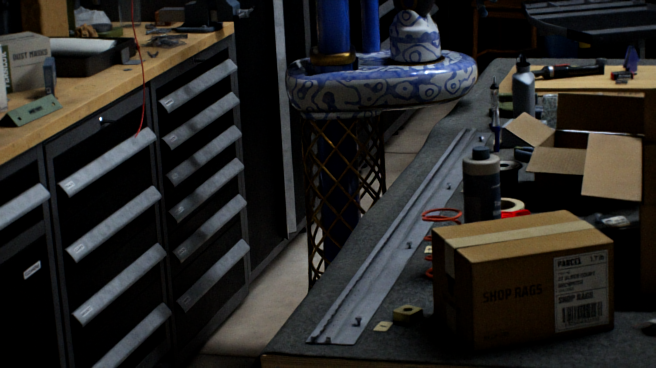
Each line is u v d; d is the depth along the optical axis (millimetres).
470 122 4048
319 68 4107
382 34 6704
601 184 2787
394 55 4129
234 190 4942
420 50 4094
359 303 2782
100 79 4094
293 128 5520
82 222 3863
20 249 3545
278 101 5288
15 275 3527
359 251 3075
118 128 4057
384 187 4227
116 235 4066
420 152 3806
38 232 3630
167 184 4396
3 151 3426
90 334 3928
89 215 3902
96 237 3899
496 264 2508
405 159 6745
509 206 3275
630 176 2850
